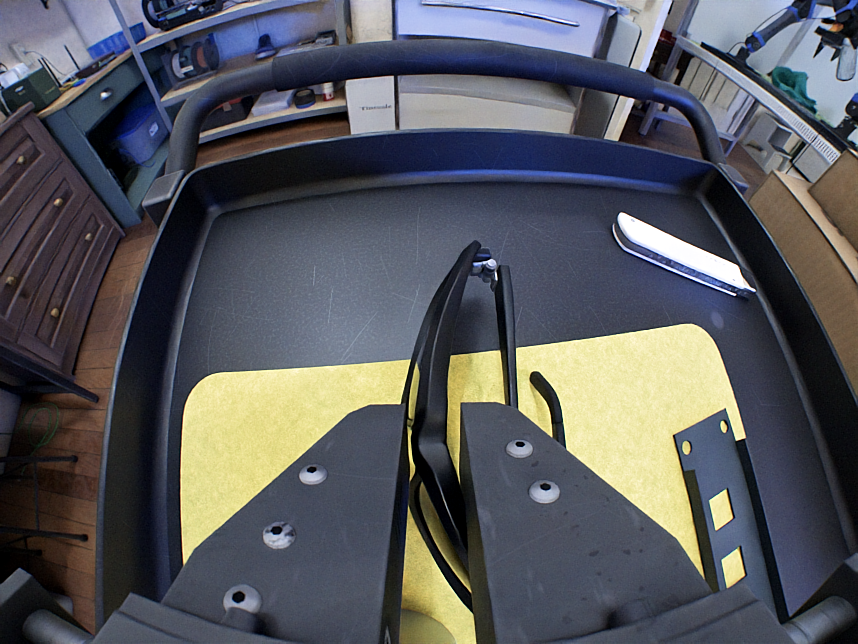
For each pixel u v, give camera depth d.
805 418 0.124
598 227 0.186
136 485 0.094
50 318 0.768
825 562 0.080
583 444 0.124
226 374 0.134
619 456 0.121
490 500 0.057
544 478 0.062
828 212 0.162
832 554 0.081
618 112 1.245
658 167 0.197
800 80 0.837
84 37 0.925
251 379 0.134
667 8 0.736
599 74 0.182
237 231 0.178
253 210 0.186
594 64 0.179
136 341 0.113
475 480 0.063
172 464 0.114
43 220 0.717
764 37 0.732
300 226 0.179
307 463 0.068
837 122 0.894
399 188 0.194
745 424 0.126
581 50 0.513
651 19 0.813
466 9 0.474
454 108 0.693
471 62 0.177
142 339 0.118
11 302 0.597
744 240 0.178
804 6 0.547
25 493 0.619
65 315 0.848
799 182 0.184
